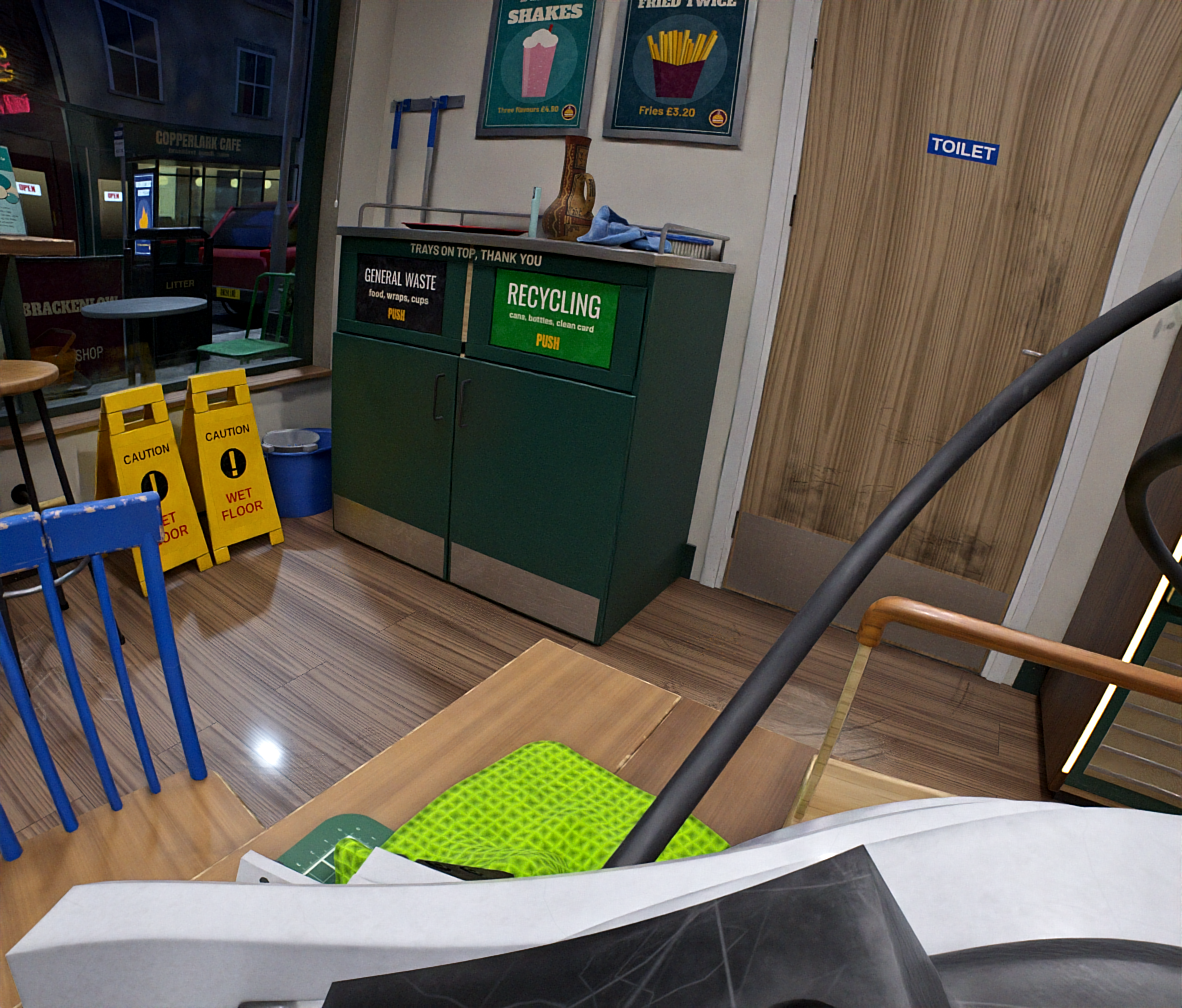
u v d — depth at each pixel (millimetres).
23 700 582
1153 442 1414
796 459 2123
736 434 2185
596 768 469
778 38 1740
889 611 294
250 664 1645
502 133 2271
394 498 2193
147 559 673
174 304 2677
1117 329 115
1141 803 1304
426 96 2393
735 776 478
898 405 1916
